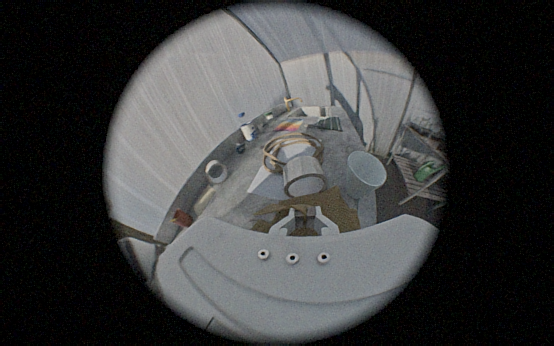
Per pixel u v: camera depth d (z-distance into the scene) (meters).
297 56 0.565
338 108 0.696
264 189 0.271
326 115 0.851
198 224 0.055
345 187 0.193
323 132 0.396
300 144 0.372
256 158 0.392
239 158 0.441
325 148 0.315
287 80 0.984
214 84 0.352
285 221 0.072
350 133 0.339
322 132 0.398
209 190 0.347
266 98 0.856
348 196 0.177
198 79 0.242
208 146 0.506
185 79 0.176
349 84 0.595
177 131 0.284
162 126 0.192
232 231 0.053
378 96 0.438
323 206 0.165
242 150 0.465
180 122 0.282
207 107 0.399
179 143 0.317
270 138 0.487
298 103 1.279
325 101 1.023
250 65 0.485
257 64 0.536
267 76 0.729
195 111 0.340
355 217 0.131
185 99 0.247
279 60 0.685
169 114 0.204
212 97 0.394
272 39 0.320
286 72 0.862
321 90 0.905
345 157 0.257
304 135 0.416
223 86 0.416
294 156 0.331
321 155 0.283
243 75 0.496
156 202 0.204
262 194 0.261
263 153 0.402
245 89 0.590
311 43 0.311
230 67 0.360
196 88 0.267
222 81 0.386
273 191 0.258
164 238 0.147
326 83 0.772
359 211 0.141
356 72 0.401
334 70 0.547
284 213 0.186
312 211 0.079
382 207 0.573
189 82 0.208
